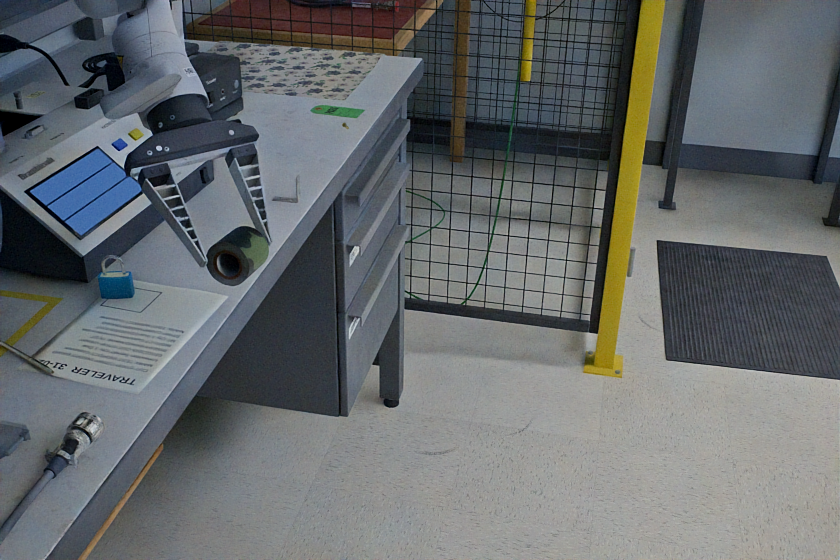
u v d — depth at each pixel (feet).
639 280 9.579
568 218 10.810
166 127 3.237
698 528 6.542
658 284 9.514
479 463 7.093
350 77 6.018
